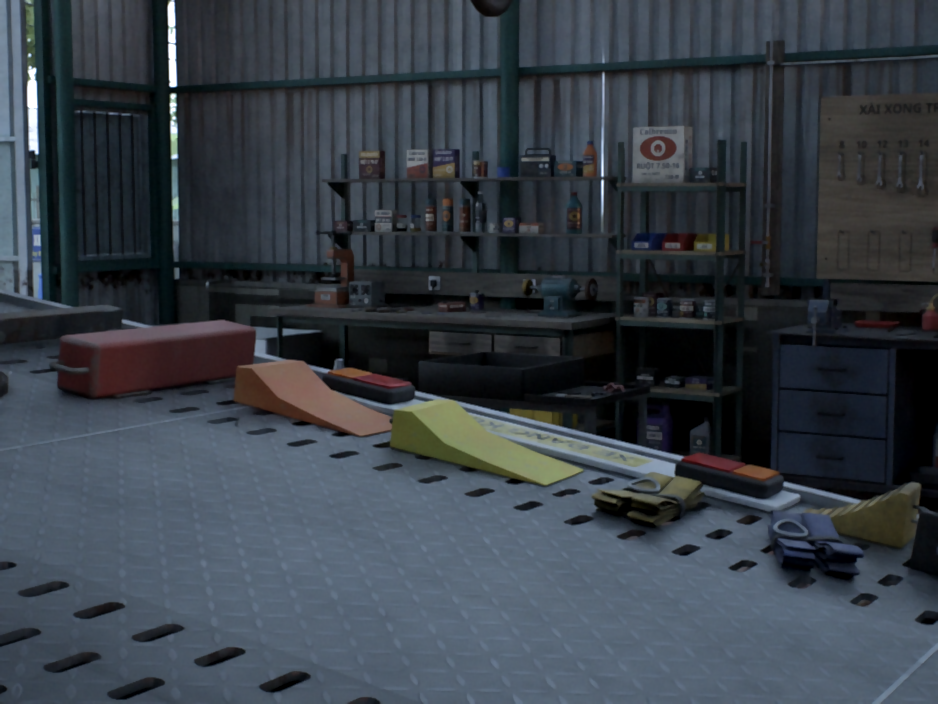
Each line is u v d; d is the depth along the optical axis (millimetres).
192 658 1791
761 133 8292
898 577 2484
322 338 9902
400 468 2785
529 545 2404
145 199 10370
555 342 8053
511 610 2092
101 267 9983
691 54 8474
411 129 9489
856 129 7762
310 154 9916
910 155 7629
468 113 9282
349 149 9768
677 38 8520
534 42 8982
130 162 10297
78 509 2309
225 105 10260
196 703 1668
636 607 2168
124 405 3015
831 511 2751
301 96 9927
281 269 10034
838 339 7277
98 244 10007
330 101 9792
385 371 9660
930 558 2512
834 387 7269
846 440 7261
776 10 8185
